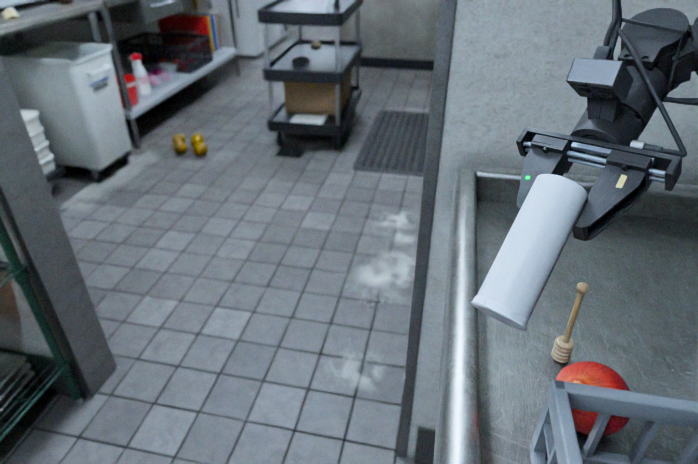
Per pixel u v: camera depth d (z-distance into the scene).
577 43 0.766
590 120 0.477
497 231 0.805
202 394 1.621
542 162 0.495
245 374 1.689
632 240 0.784
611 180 0.450
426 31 4.658
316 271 2.168
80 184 2.846
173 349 1.786
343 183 2.861
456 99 0.851
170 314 1.940
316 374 1.690
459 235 0.697
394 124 3.606
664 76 0.482
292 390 1.634
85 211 2.594
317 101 3.252
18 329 1.498
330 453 1.445
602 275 0.709
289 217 2.546
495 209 0.864
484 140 0.880
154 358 1.750
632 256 0.748
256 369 1.708
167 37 4.154
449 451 0.422
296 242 2.357
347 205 2.650
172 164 3.070
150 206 2.638
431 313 1.124
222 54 4.372
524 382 0.549
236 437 1.488
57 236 1.376
